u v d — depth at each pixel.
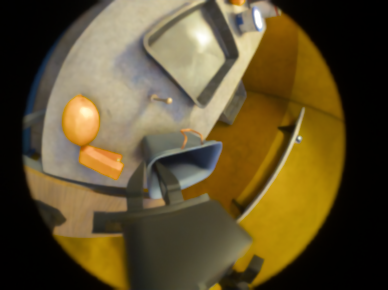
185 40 0.190
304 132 0.604
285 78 0.607
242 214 0.664
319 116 0.489
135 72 0.176
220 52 0.263
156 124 0.268
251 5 0.173
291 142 0.556
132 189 0.096
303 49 0.262
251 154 0.962
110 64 0.139
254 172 0.878
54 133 0.114
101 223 0.061
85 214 0.228
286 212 0.517
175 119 0.298
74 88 0.115
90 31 0.079
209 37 0.215
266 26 0.328
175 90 0.253
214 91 0.274
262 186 0.773
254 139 0.986
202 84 0.289
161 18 0.134
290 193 0.561
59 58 0.297
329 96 0.305
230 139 1.197
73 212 0.192
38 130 0.368
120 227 0.369
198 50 0.223
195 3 0.109
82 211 0.217
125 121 0.214
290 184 0.590
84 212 0.223
